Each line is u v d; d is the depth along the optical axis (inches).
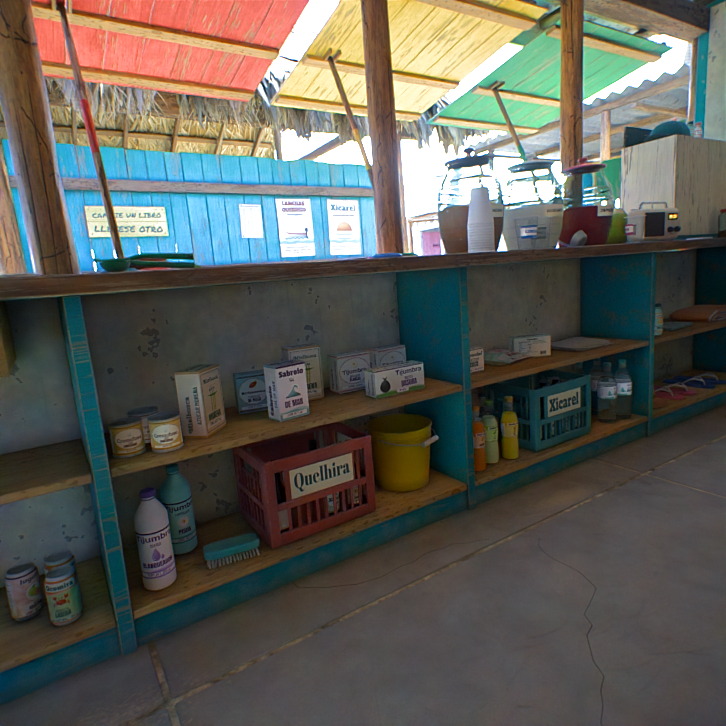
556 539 62.15
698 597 50.25
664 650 43.92
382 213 76.85
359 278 73.81
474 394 88.84
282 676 44.00
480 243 67.00
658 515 66.18
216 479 65.38
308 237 198.23
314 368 65.40
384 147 75.17
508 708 39.27
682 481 75.41
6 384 52.49
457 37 100.84
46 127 53.35
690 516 65.42
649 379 92.69
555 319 98.55
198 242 176.35
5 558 54.05
